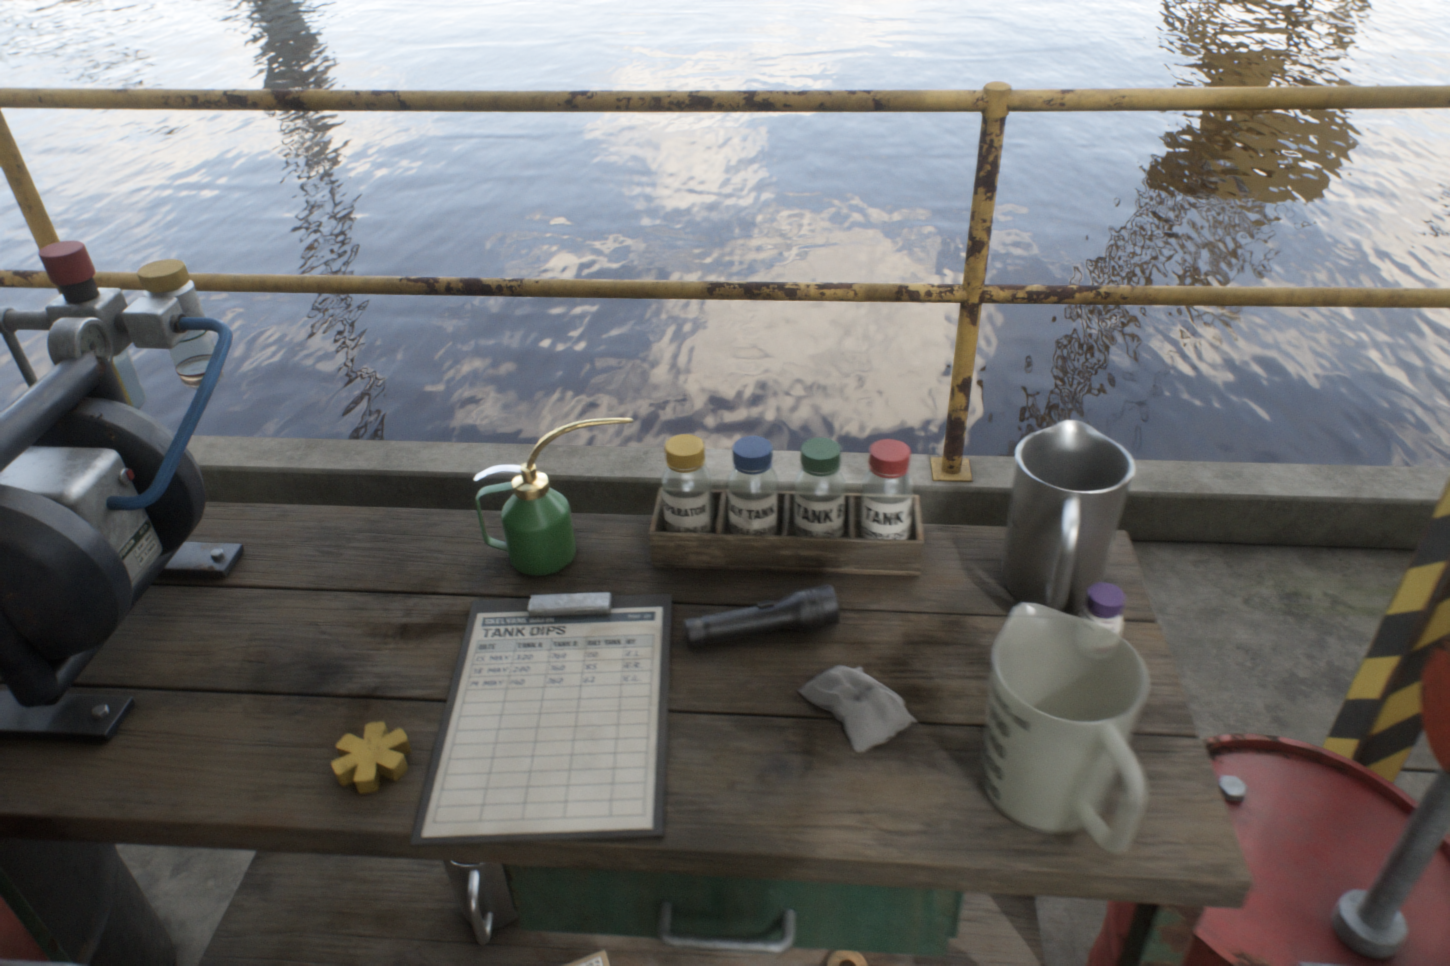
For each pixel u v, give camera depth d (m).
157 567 1.186
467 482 2.650
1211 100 2.013
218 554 1.237
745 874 0.939
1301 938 1.175
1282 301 2.243
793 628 1.120
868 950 1.048
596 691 1.067
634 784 0.974
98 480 1.026
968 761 0.992
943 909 0.995
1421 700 1.028
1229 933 1.181
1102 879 0.899
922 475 2.583
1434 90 1.980
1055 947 1.764
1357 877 1.233
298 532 1.297
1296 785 1.336
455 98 2.130
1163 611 2.396
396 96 2.140
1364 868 1.242
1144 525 2.558
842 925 1.025
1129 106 2.033
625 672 1.087
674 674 1.089
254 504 1.345
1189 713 1.033
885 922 1.016
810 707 1.049
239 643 1.144
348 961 1.544
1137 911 1.004
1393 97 1.986
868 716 1.013
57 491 0.994
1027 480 1.075
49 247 1.102
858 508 1.255
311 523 1.311
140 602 1.201
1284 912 1.200
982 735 1.016
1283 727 2.123
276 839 0.965
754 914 1.026
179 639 1.152
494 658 1.108
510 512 1.186
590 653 1.110
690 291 2.343
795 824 0.941
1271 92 2.003
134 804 0.979
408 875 1.654
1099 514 1.062
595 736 1.020
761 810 0.954
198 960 1.787
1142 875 0.894
